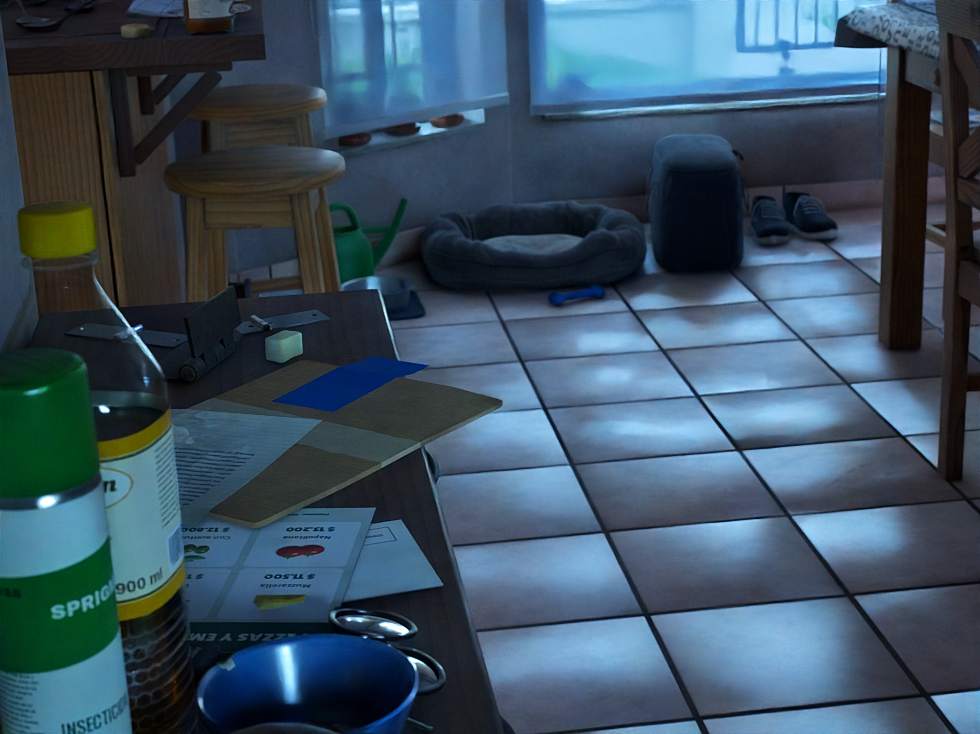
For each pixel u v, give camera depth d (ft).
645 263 15.951
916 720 8.046
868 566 9.636
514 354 13.520
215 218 9.836
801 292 14.848
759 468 11.075
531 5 16.503
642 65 16.822
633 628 9.037
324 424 4.404
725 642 8.850
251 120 11.965
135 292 9.706
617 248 15.127
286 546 3.713
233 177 9.703
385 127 15.718
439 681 3.028
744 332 13.829
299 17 15.004
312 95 12.290
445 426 4.368
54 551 2.438
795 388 12.526
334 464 4.141
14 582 2.446
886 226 13.078
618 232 15.327
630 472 11.097
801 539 10.015
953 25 9.776
